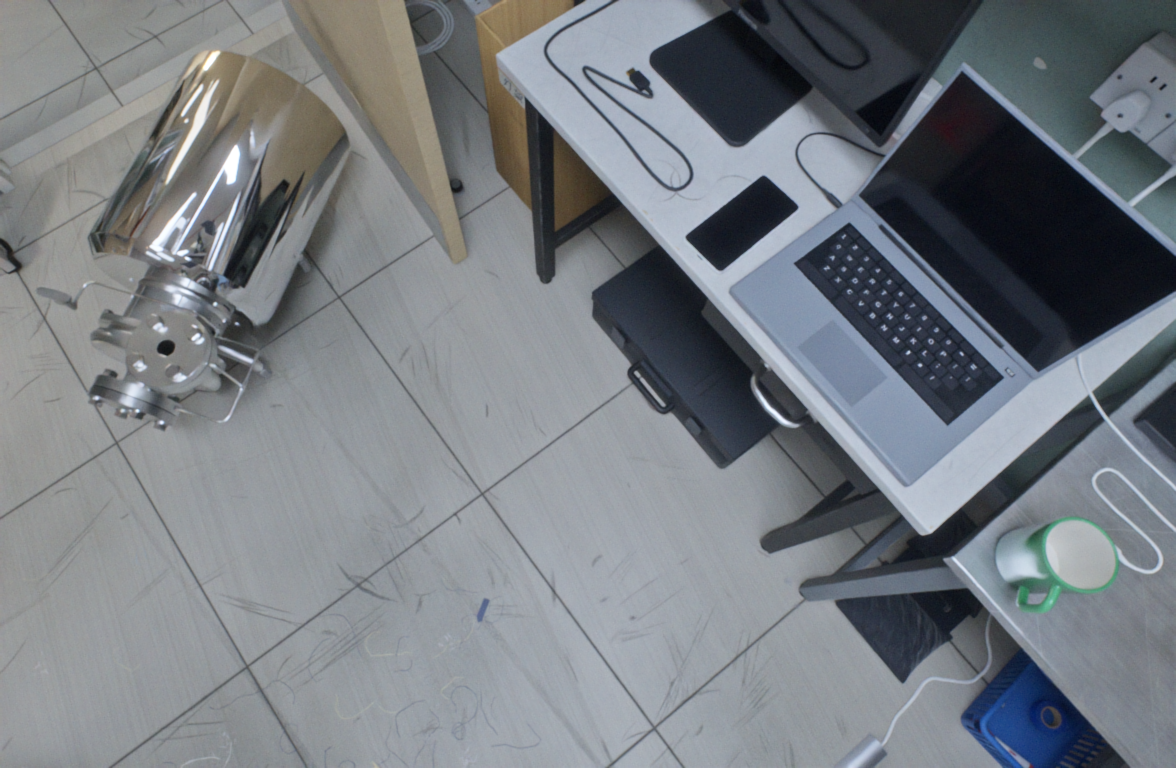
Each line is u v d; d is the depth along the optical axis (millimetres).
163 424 1492
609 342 1763
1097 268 799
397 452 1680
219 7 2090
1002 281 890
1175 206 918
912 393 918
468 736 1494
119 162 1928
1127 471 904
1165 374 944
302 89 1502
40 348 1763
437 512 1637
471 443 1687
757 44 1076
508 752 1484
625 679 1527
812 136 1060
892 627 1508
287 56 2034
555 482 1658
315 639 1554
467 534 1622
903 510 903
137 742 1492
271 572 1597
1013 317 901
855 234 988
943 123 854
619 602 1576
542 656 1542
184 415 1709
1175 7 796
